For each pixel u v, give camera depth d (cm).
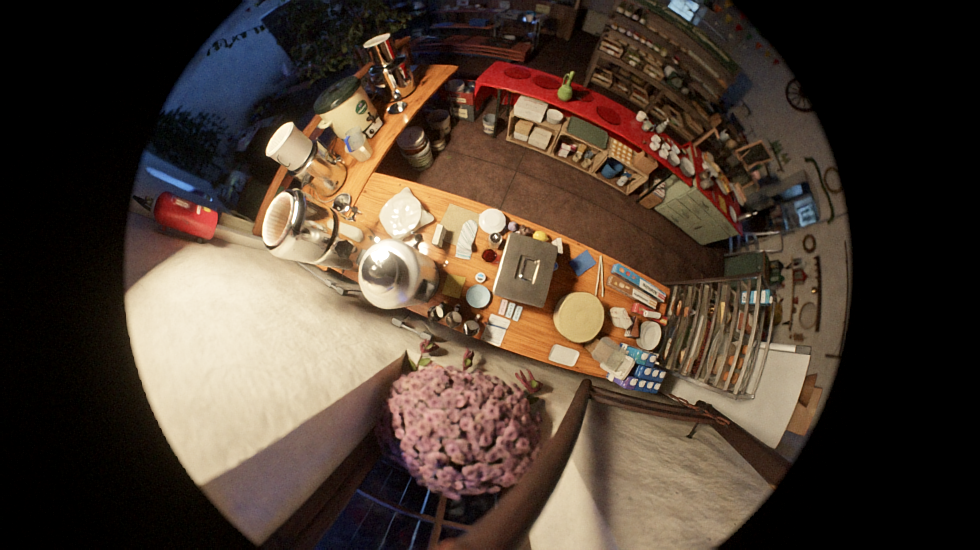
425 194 112.5
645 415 76.8
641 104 191.3
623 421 68.7
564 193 194.0
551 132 190.6
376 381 58.1
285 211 56.8
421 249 108.7
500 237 97.7
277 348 34.4
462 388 56.9
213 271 31.3
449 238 109.0
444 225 109.9
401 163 199.3
